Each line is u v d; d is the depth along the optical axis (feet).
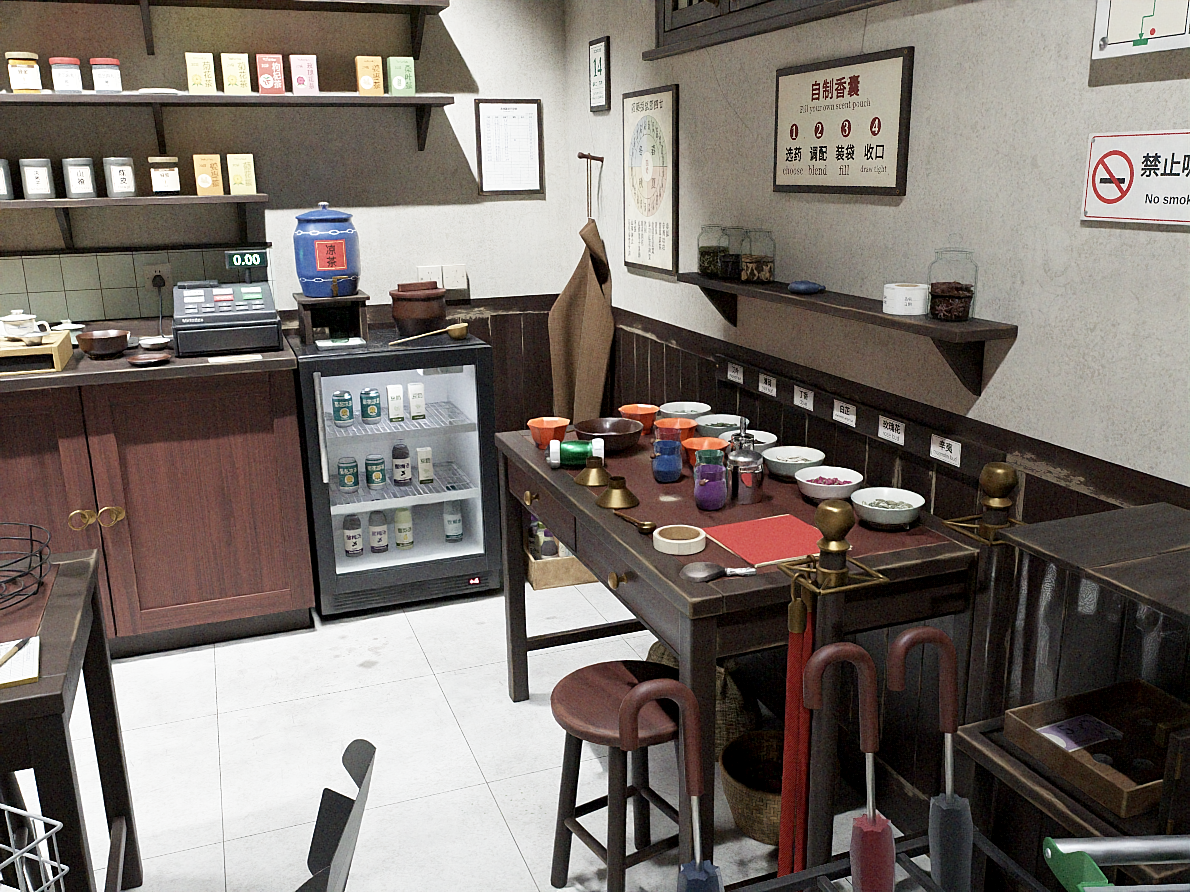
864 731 4.097
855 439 7.518
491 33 11.914
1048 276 5.631
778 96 7.894
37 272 10.837
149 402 9.773
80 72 10.573
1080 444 5.548
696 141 9.354
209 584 10.406
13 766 4.840
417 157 11.952
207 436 10.058
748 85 8.390
